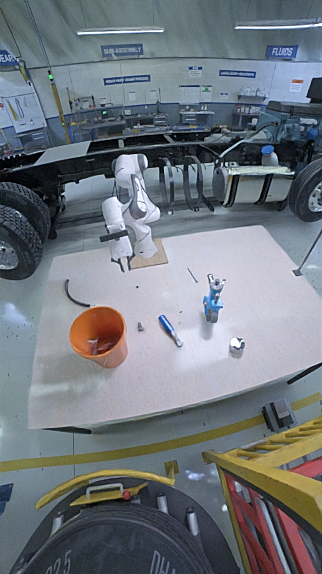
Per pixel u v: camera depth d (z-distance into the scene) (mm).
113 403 937
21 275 2397
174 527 704
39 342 1153
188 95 6400
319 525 278
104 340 1157
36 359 1083
